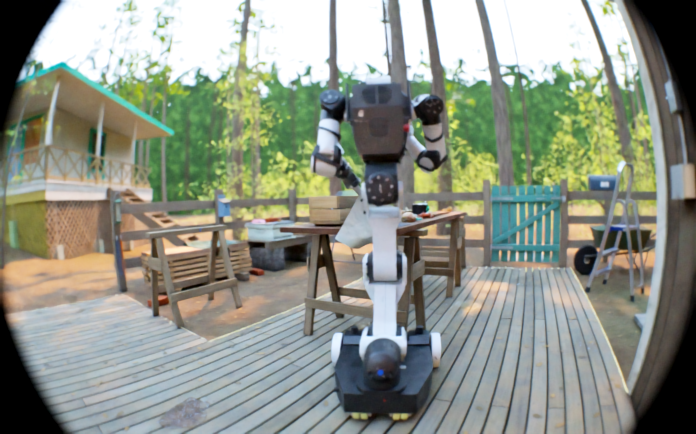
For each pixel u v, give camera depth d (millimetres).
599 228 3180
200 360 1710
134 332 1971
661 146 789
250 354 1873
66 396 925
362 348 1343
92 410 919
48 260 4215
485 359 1654
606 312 1898
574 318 1965
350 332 1724
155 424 996
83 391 1038
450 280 2956
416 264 1967
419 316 2196
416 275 1972
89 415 874
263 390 1450
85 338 1660
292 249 5183
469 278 3596
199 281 2846
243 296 3161
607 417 800
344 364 1441
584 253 3058
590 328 1723
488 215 4095
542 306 2362
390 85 1243
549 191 3670
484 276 3626
